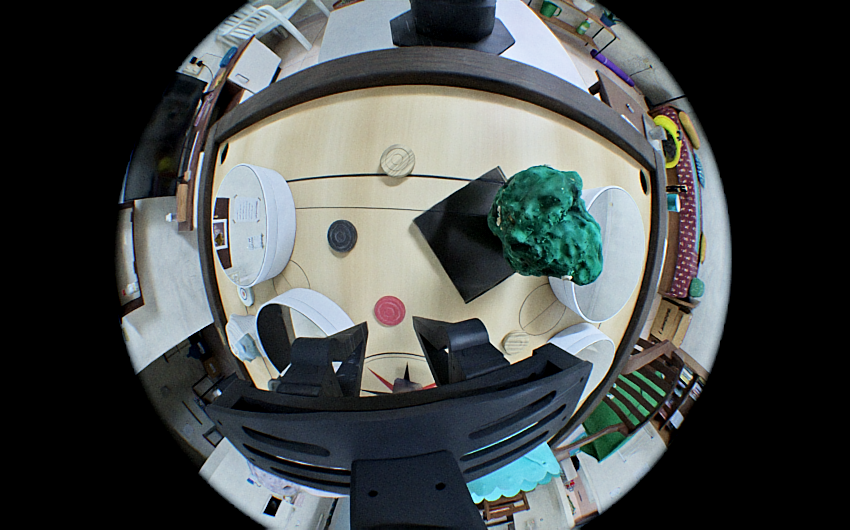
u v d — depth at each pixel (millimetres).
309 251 172
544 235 59
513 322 174
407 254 166
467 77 113
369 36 149
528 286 166
